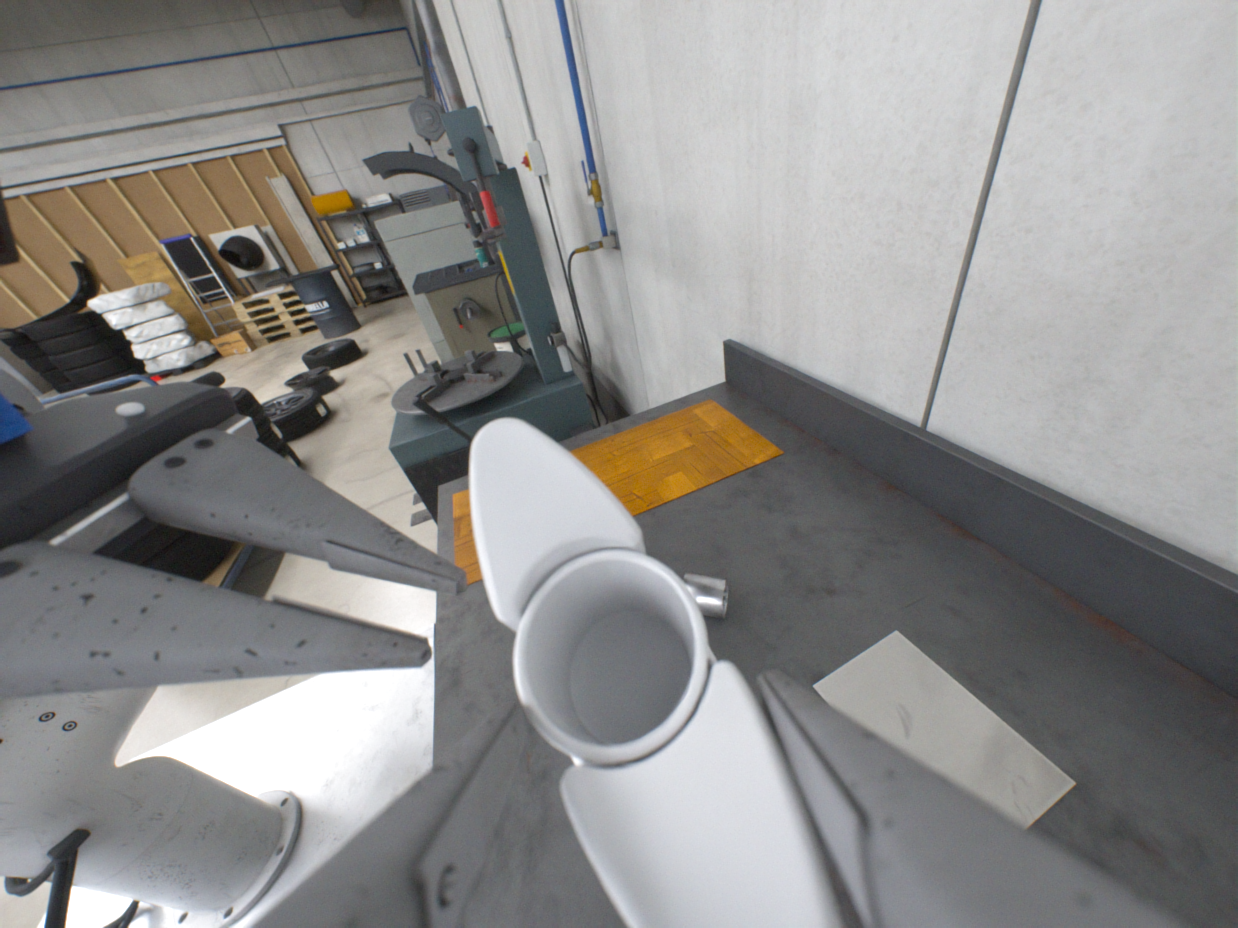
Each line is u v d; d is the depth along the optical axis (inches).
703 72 29.00
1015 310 16.94
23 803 12.82
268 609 4.01
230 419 5.81
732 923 2.16
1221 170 11.48
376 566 4.77
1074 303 15.21
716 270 36.23
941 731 14.58
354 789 21.37
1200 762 12.85
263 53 260.77
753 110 26.01
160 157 261.06
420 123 214.36
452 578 4.79
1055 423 17.05
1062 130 13.97
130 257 279.77
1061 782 13.01
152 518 4.91
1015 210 15.83
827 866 12.55
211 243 292.64
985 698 15.15
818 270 25.68
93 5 232.42
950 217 17.93
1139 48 12.01
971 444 20.61
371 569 4.82
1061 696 14.79
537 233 108.39
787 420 31.58
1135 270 13.56
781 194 26.29
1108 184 13.44
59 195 259.41
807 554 21.57
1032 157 14.87
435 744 17.56
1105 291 14.36
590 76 45.94
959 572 19.20
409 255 142.12
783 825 2.40
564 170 67.08
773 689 3.13
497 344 87.72
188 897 17.11
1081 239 14.45
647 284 51.75
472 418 67.55
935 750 14.19
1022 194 15.48
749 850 2.37
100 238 273.74
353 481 108.36
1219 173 11.52
